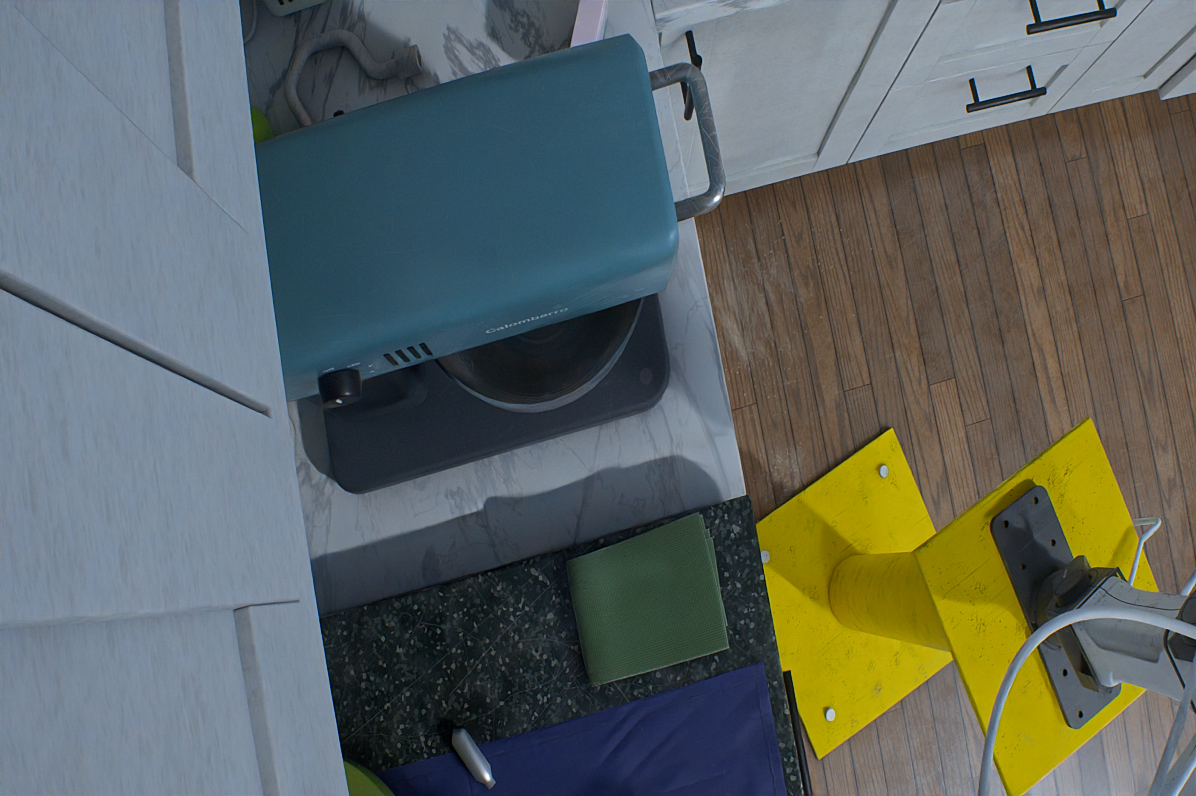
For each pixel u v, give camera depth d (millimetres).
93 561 265
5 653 223
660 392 986
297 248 672
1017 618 990
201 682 343
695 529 939
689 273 1029
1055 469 1005
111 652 280
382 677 932
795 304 1904
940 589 992
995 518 990
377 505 1002
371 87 1044
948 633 988
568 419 981
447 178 677
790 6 1207
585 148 681
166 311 351
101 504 276
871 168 1932
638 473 1009
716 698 934
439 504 1003
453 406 981
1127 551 998
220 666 364
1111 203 1933
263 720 384
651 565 936
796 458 1876
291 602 444
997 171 1935
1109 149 1944
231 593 370
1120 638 752
